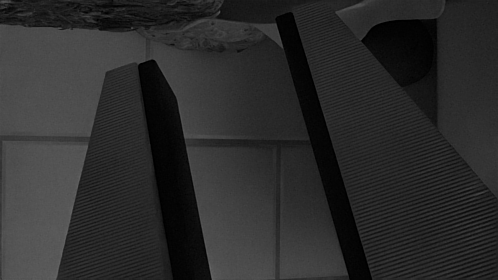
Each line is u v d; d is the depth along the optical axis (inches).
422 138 3.47
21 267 25.08
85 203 3.73
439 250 3.18
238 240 27.69
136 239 3.56
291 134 28.46
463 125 22.76
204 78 27.34
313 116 3.75
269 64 28.20
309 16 4.01
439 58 23.53
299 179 28.54
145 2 11.12
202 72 27.32
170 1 10.78
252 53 27.98
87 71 25.93
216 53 27.51
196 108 27.23
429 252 3.18
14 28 25.12
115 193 3.72
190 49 25.68
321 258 28.80
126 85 4.07
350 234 3.44
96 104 26.02
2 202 24.91
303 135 28.62
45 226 25.38
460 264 3.12
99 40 26.08
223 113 27.57
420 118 3.53
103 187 3.76
